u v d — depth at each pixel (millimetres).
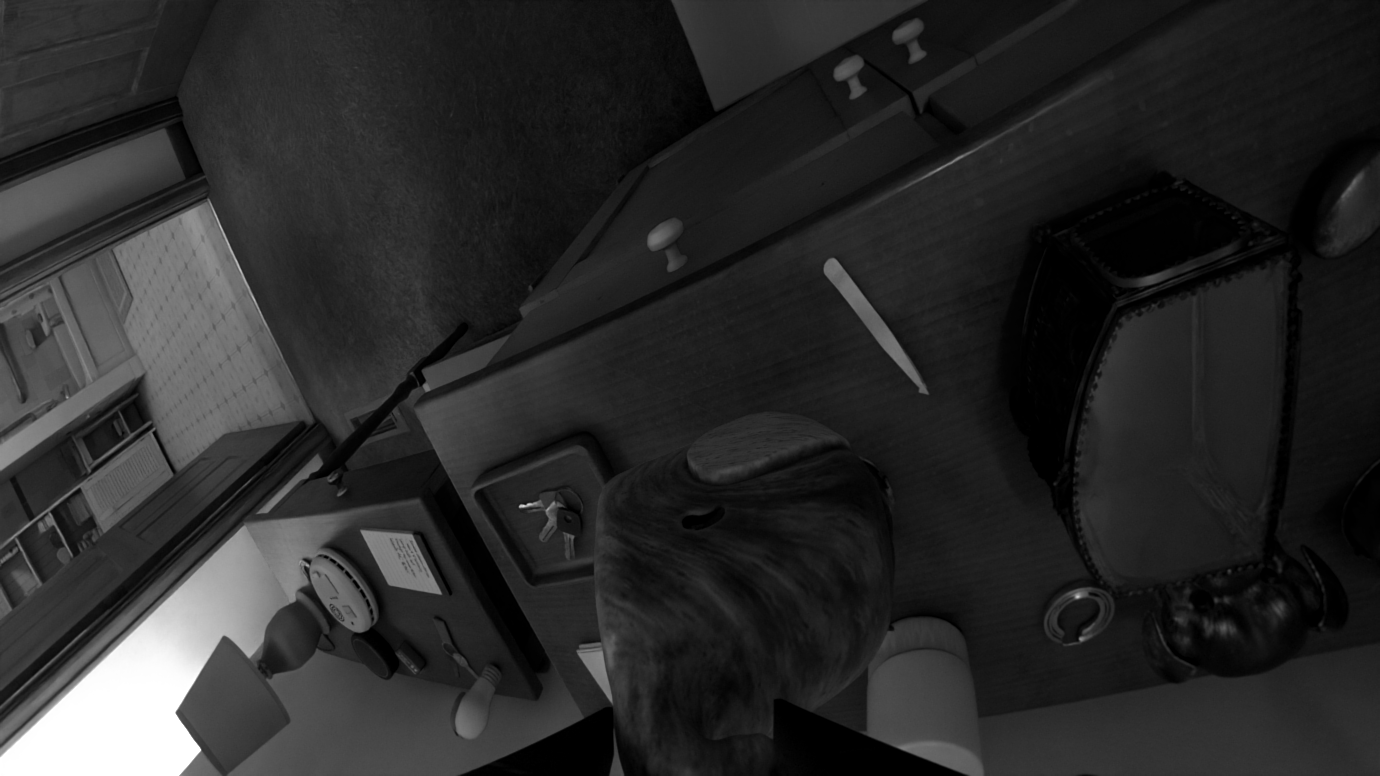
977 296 208
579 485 400
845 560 92
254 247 2059
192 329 2699
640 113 1072
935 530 250
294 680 985
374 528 654
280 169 1805
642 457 364
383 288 1692
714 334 306
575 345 368
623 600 103
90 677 1264
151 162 1967
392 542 632
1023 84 222
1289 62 86
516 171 1288
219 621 1625
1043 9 258
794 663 88
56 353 3648
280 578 949
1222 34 103
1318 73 78
